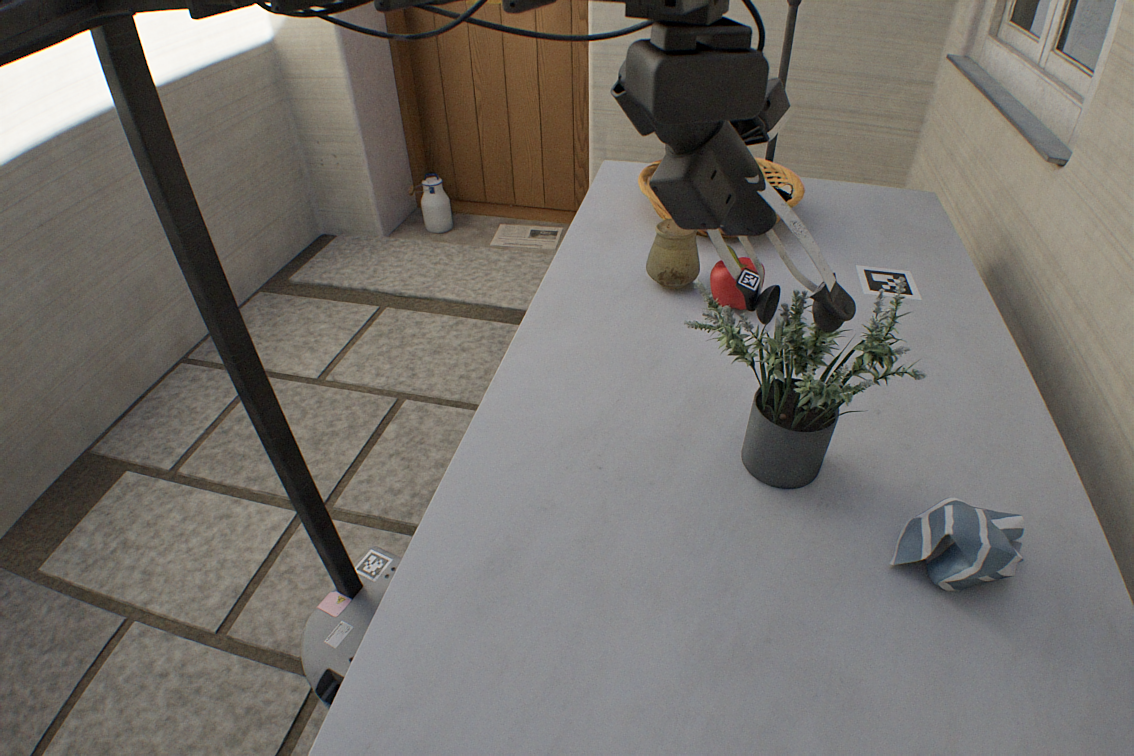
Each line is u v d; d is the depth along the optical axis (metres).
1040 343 1.083
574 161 2.765
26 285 1.482
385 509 1.596
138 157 0.633
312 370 2.020
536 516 0.657
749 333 0.907
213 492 1.632
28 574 1.416
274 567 1.459
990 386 0.821
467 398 1.919
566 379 0.826
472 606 0.578
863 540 0.635
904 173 2.055
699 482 0.693
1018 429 0.758
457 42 2.510
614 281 1.014
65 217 1.561
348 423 1.834
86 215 1.627
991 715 0.496
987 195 1.403
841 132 2.018
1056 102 1.159
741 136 0.463
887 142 2.002
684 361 0.857
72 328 1.648
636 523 0.650
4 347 1.447
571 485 0.689
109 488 1.638
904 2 1.718
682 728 0.497
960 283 1.024
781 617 0.571
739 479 0.697
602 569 0.609
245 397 0.870
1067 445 0.950
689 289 0.997
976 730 0.487
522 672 0.531
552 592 0.590
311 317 2.251
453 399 1.920
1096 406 0.883
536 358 0.860
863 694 0.515
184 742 1.143
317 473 1.685
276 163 2.386
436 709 0.506
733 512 0.662
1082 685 0.510
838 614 0.572
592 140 2.230
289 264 2.560
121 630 1.322
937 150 1.816
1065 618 0.561
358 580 1.227
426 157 2.894
